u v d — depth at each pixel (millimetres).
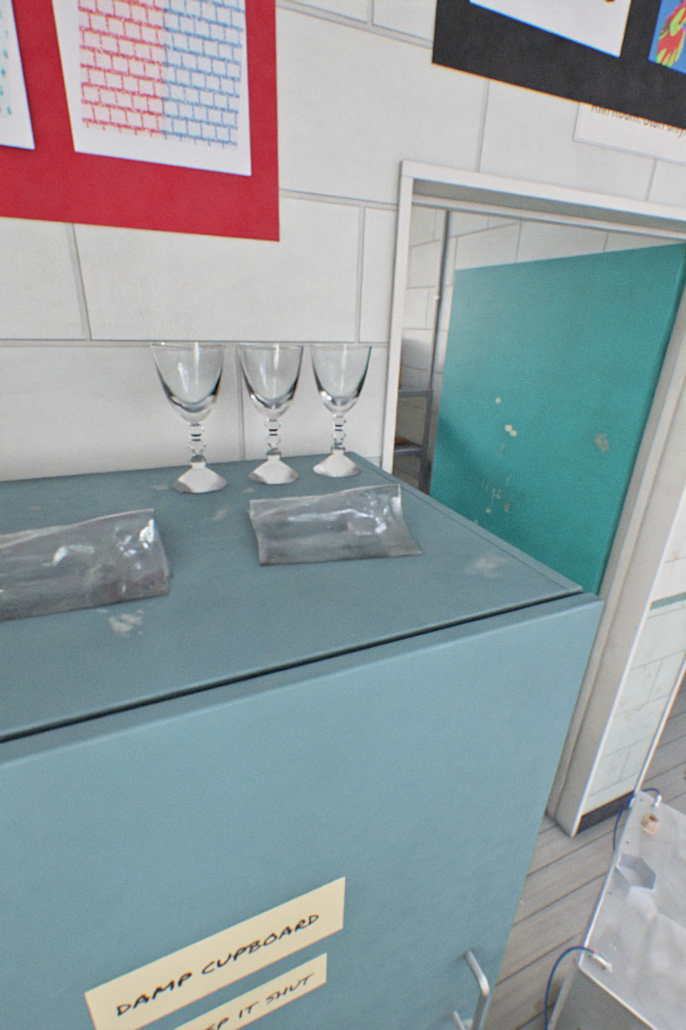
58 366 634
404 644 346
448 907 504
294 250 696
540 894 1651
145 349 667
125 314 642
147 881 317
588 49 755
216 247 655
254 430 770
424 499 630
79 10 520
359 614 380
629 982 785
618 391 1375
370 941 465
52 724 274
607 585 1544
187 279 656
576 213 915
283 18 593
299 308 728
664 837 1011
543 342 1586
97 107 554
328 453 832
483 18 680
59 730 267
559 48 737
